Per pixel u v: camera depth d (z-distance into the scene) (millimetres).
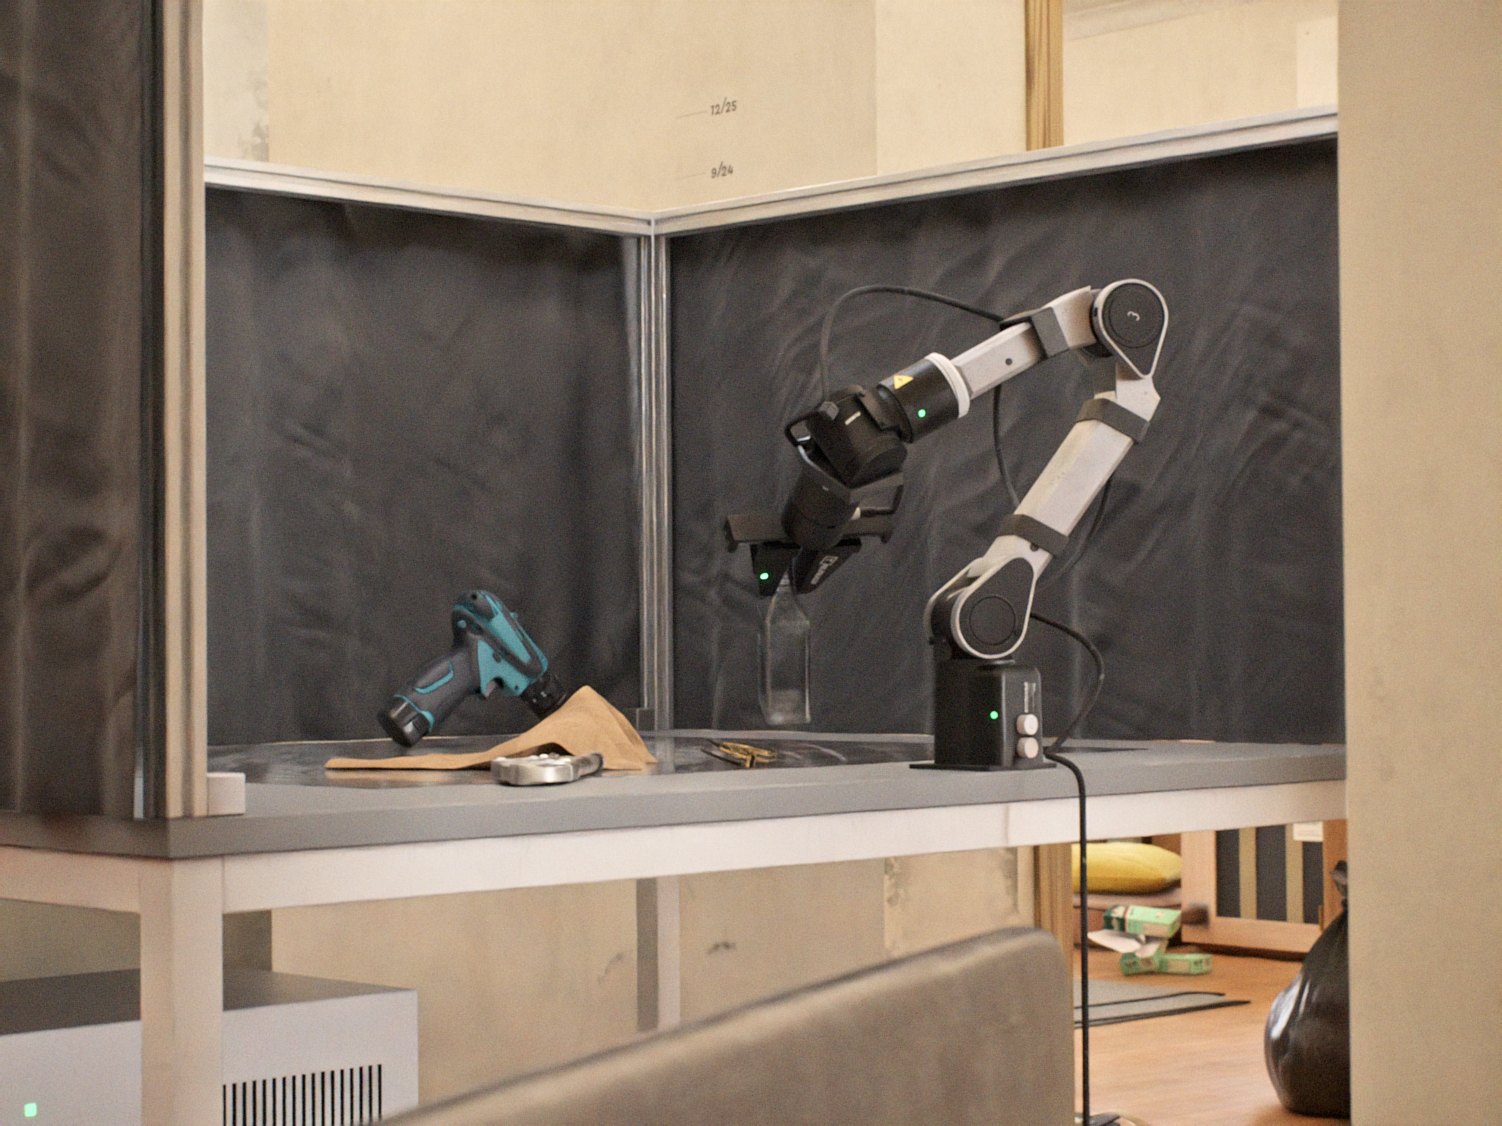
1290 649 3015
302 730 3328
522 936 4569
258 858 1936
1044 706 3255
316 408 3329
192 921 1899
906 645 3402
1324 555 2998
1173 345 3136
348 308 3372
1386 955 1539
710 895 4247
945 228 3356
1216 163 3082
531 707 3154
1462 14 1510
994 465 3317
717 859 2222
